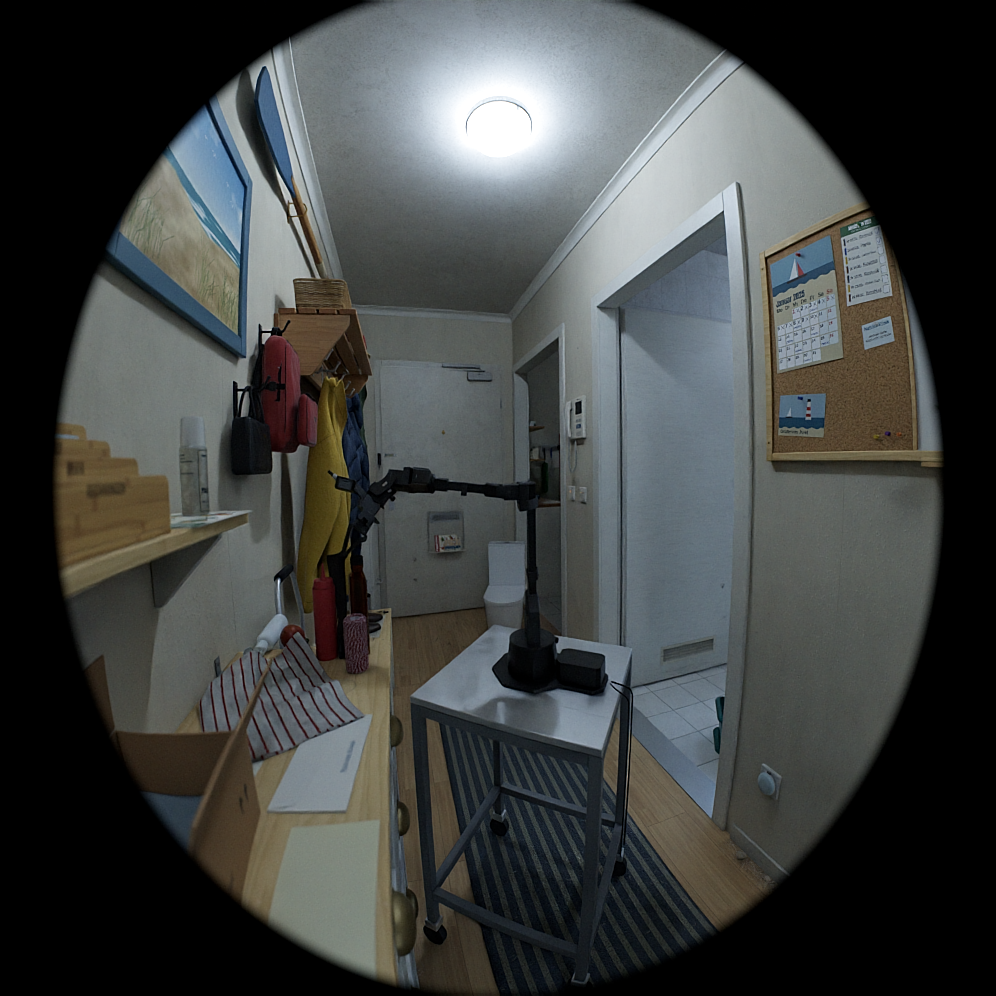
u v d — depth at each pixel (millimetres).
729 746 1289
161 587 596
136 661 526
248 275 1062
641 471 2269
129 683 498
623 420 2253
